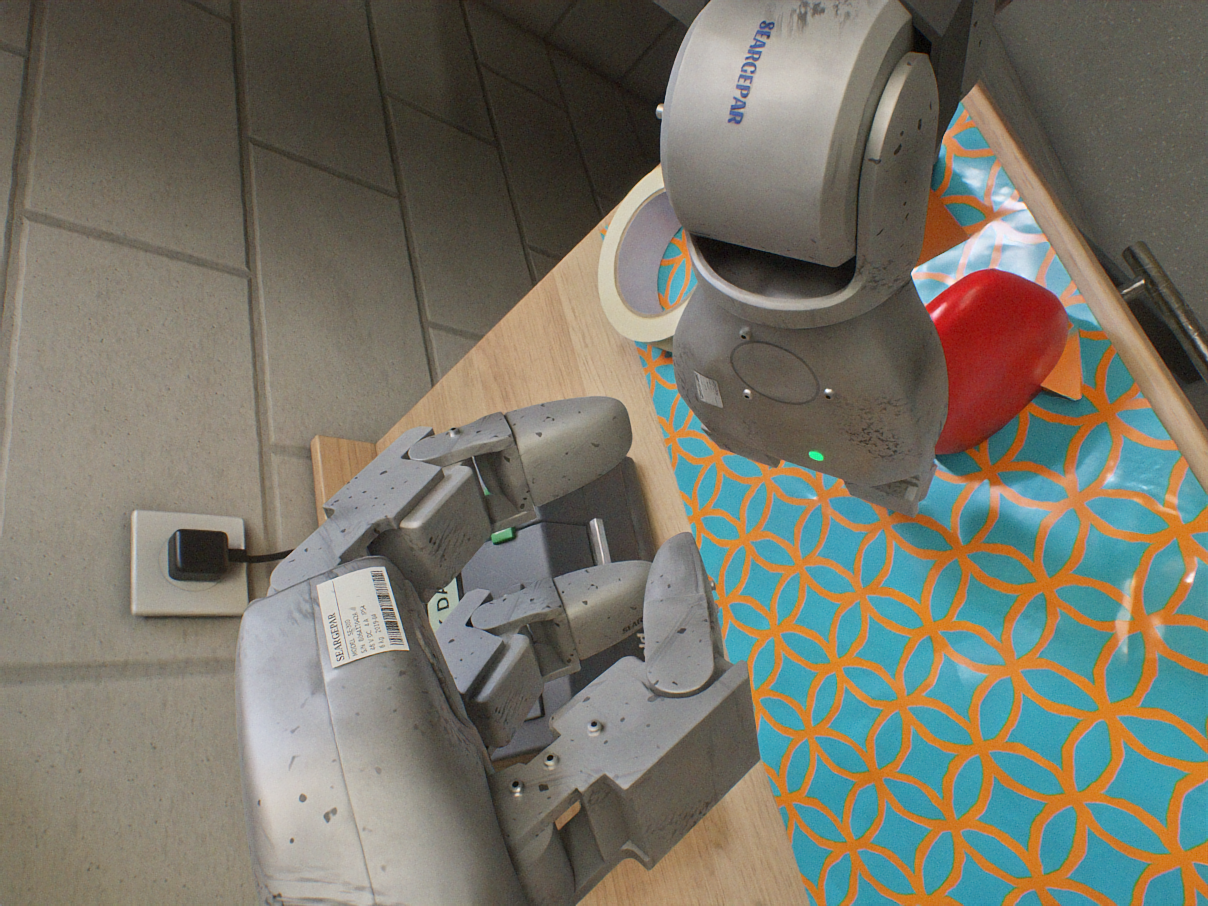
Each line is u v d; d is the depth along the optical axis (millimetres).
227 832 571
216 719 602
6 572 558
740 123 166
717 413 273
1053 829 331
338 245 927
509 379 651
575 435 206
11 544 568
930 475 310
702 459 494
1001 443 367
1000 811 346
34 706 532
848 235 177
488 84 1341
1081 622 333
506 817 143
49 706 537
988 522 366
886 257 188
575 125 1481
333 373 833
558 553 446
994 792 348
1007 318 314
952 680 366
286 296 841
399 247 996
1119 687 319
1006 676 350
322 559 171
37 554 576
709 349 243
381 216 1001
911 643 384
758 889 427
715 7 171
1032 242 369
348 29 1150
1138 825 311
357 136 1046
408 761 132
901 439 238
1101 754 322
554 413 209
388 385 875
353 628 149
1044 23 1279
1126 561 325
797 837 414
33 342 646
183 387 714
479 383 682
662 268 541
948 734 364
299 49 1054
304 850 124
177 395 707
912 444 240
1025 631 349
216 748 592
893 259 191
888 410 228
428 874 122
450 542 189
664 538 509
